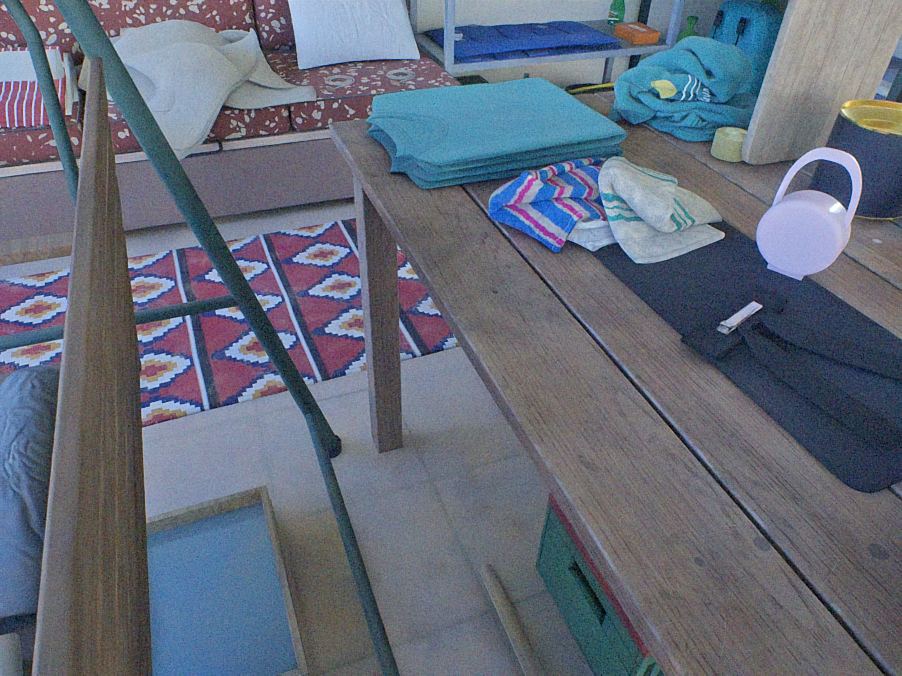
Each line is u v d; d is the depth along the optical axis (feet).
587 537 1.657
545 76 10.420
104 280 1.915
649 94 3.616
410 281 6.796
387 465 4.936
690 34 9.882
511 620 3.928
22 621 2.400
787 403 1.999
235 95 6.747
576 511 1.688
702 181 3.193
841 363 2.151
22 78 6.613
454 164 3.035
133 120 3.107
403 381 5.652
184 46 6.555
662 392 2.032
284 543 4.398
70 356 1.270
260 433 5.148
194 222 3.512
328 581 4.193
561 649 3.897
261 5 7.971
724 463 1.818
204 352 5.847
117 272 2.407
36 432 2.969
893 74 7.541
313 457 4.976
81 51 7.645
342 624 3.978
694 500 1.718
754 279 2.523
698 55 3.512
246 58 6.999
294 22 7.628
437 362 5.856
